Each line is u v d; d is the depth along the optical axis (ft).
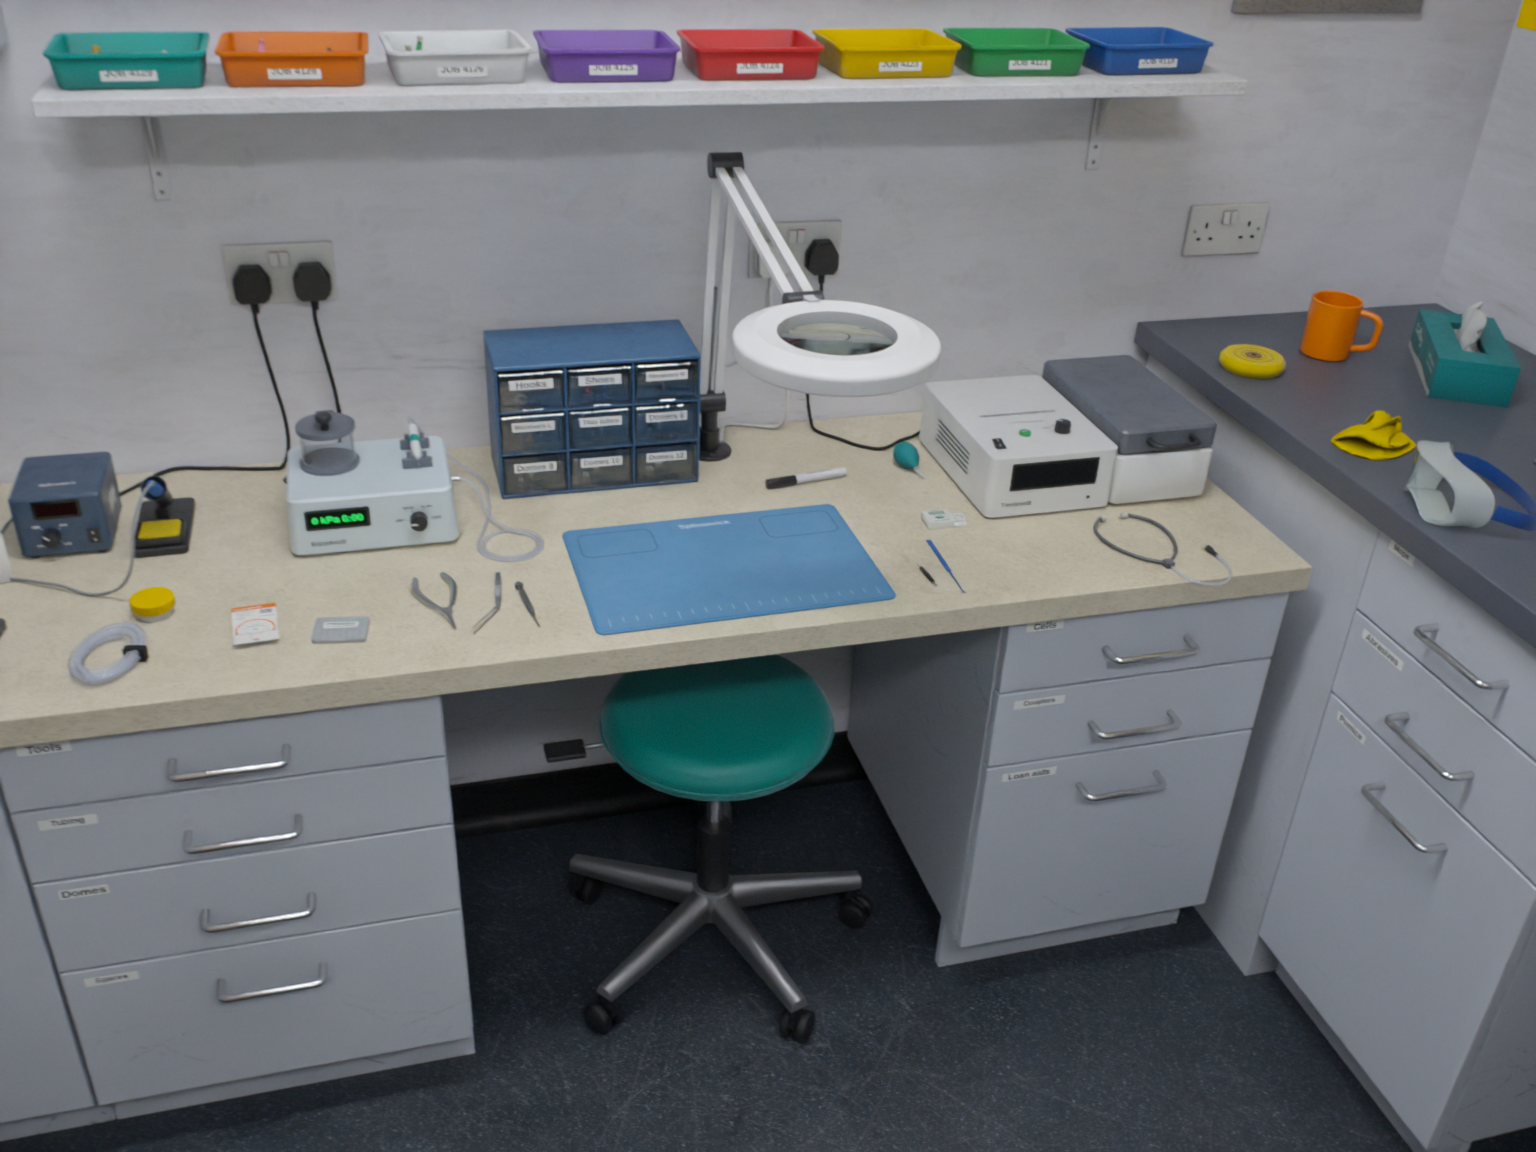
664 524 6.518
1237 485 7.224
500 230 6.656
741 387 7.418
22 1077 6.030
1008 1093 6.903
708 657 5.789
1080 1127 6.750
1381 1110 6.911
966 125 7.020
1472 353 7.025
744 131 6.732
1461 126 7.805
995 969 7.599
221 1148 6.452
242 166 6.206
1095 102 7.131
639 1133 6.616
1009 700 6.475
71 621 5.642
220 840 5.689
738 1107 6.765
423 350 6.850
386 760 5.711
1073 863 7.167
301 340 6.665
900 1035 7.184
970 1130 6.709
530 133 6.468
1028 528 6.660
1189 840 7.322
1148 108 7.240
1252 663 6.784
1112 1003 7.428
